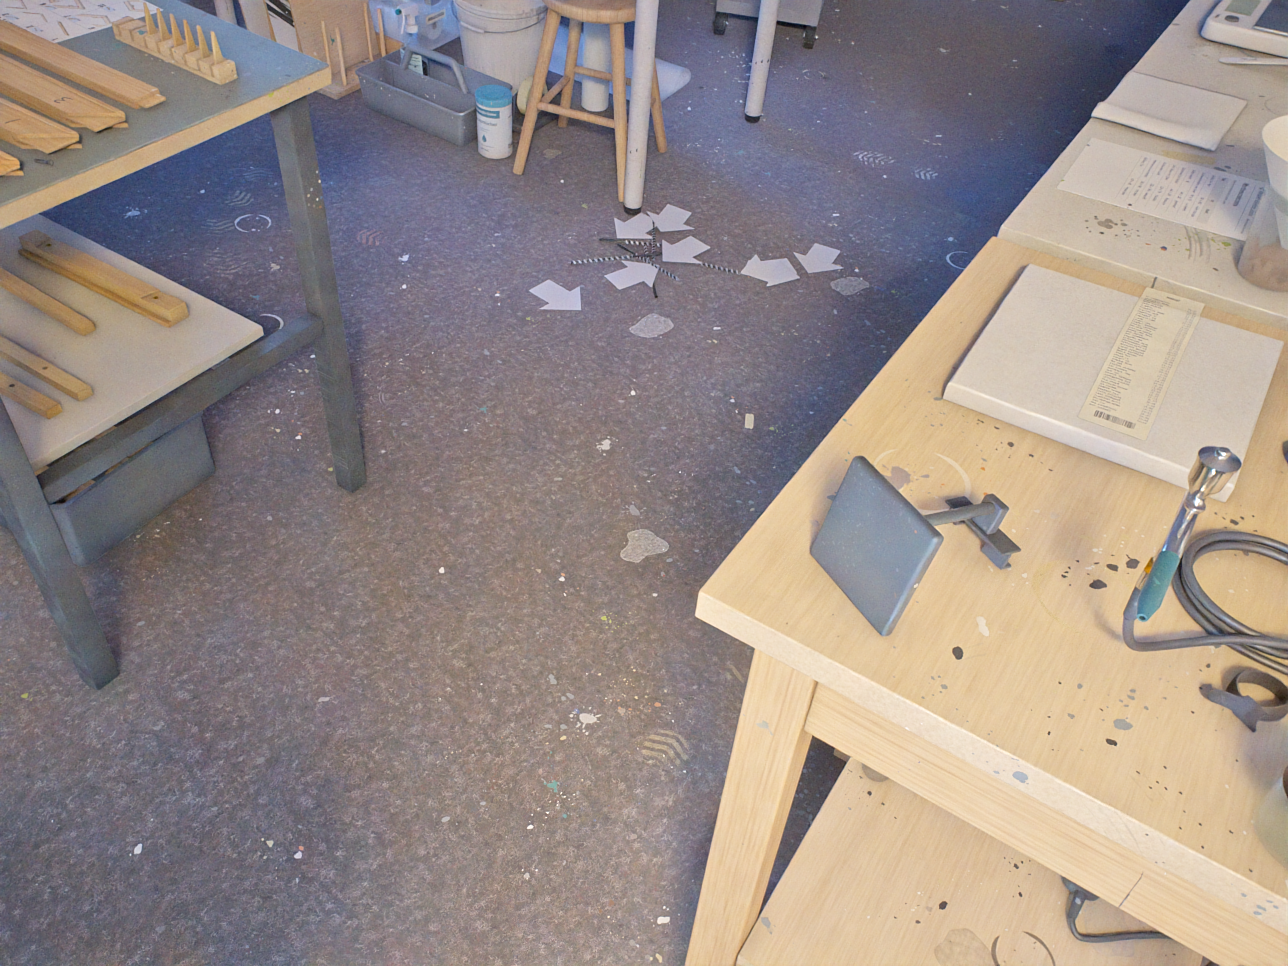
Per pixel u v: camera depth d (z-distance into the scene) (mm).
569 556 2052
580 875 1615
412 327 2517
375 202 2879
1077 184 1332
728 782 1049
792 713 933
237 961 1506
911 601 851
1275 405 1054
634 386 2424
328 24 3251
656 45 3677
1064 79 3668
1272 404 1055
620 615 1961
